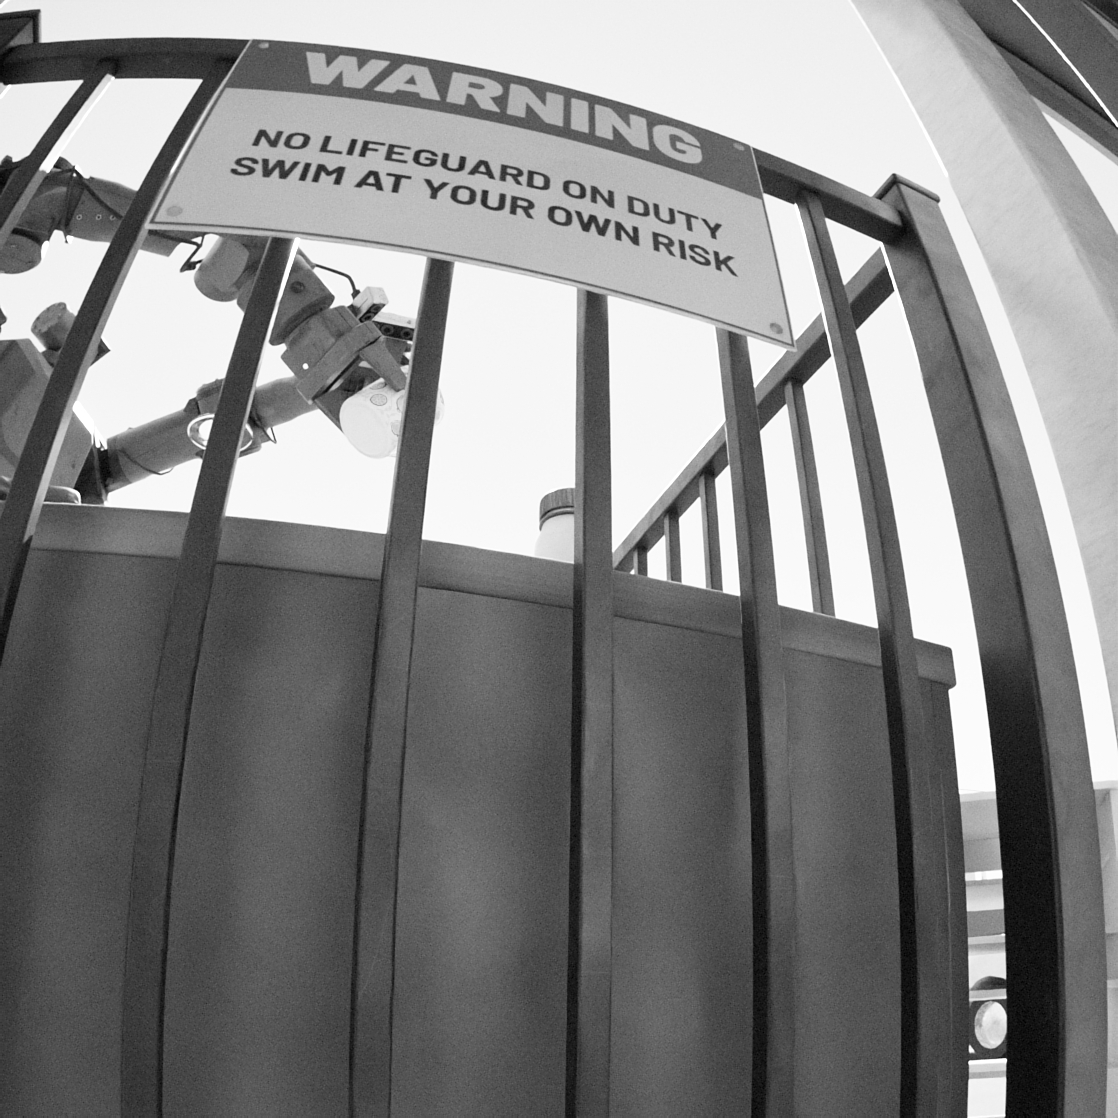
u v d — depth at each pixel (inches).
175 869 14.86
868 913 19.18
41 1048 13.40
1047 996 18.17
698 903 17.89
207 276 31.71
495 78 19.29
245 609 16.22
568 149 19.22
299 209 16.20
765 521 18.45
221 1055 14.45
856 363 20.93
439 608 17.47
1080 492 18.01
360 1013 13.77
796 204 23.07
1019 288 19.28
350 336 31.90
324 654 16.54
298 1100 14.70
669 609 19.16
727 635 19.55
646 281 18.67
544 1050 16.28
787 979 16.27
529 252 17.79
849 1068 18.24
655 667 18.73
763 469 18.81
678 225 19.62
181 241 28.27
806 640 20.20
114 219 26.63
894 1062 18.64
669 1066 16.98
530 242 17.88
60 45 15.42
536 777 17.37
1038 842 19.04
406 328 38.88
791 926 16.52
